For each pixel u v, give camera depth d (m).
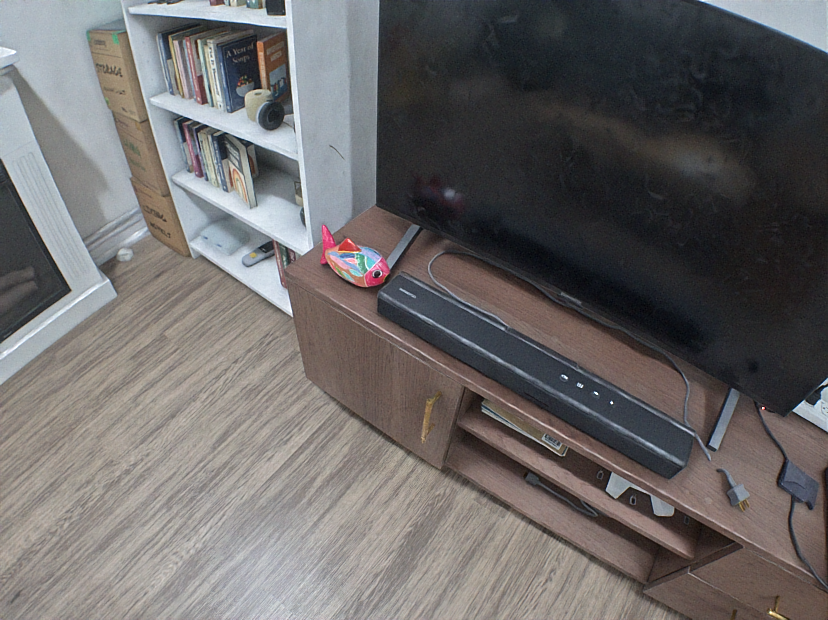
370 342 0.901
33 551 0.911
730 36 0.424
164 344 1.441
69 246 1.329
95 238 1.641
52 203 1.203
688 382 0.797
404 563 1.034
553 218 0.755
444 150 0.805
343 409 1.330
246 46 1.063
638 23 0.484
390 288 0.838
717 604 0.728
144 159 1.424
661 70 0.505
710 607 0.749
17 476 1.044
